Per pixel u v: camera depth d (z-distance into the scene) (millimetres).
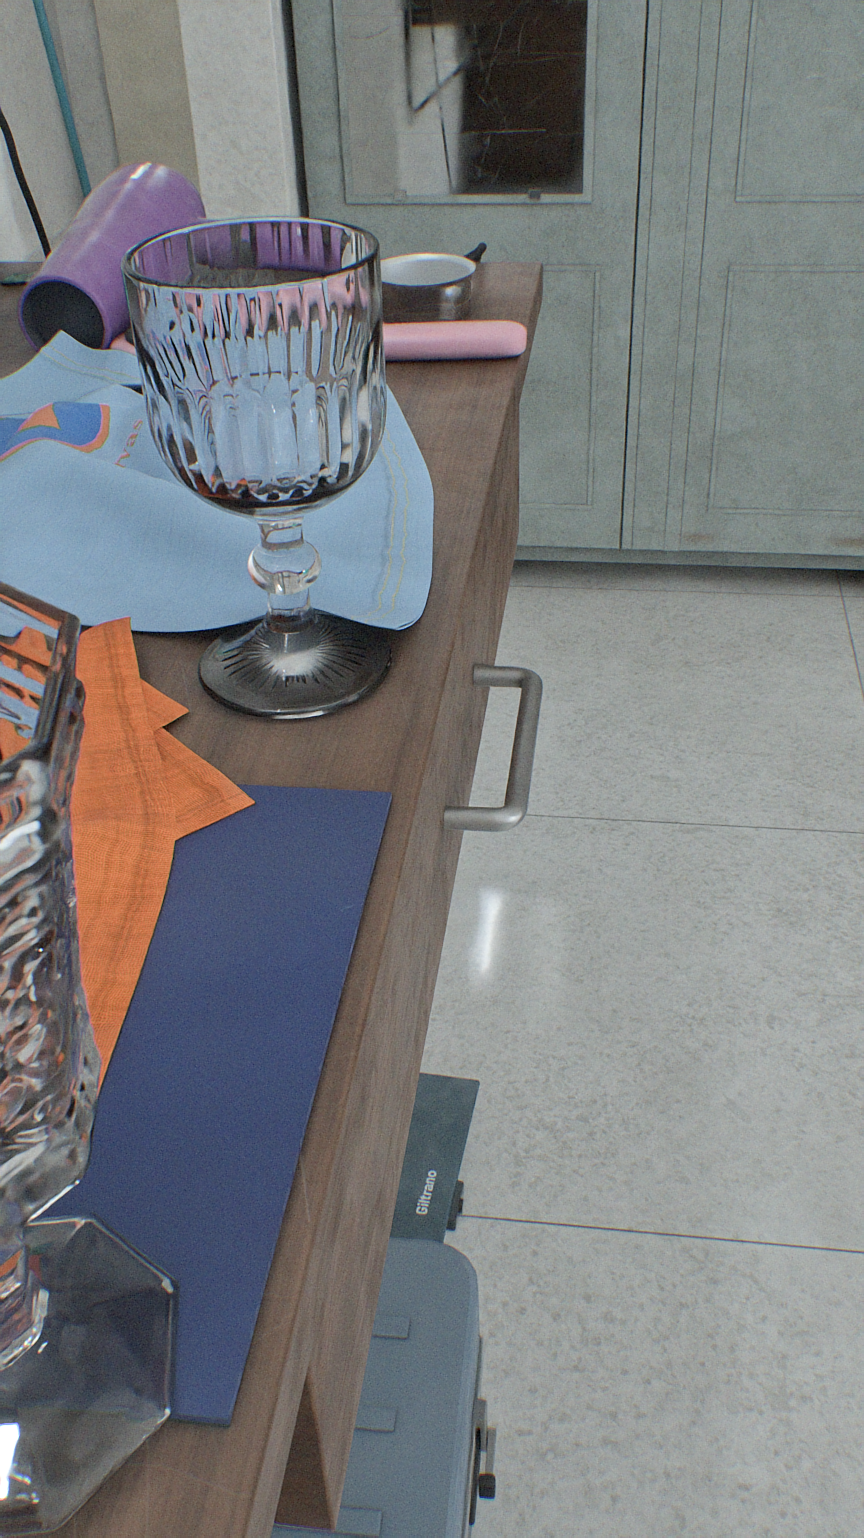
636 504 2066
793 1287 1188
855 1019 1438
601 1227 1244
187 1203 318
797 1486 1051
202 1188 321
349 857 417
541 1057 1411
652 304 1892
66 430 662
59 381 764
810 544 2066
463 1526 922
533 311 854
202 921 396
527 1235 1240
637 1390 1118
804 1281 1193
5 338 834
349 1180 382
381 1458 887
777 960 1512
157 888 407
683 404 1968
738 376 1934
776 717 1896
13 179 3523
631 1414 1102
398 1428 903
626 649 2056
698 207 1811
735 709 1915
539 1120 1345
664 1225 1243
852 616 2111
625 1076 1386
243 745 472
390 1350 948
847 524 2040
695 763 1815
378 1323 962
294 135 1852
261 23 1717
